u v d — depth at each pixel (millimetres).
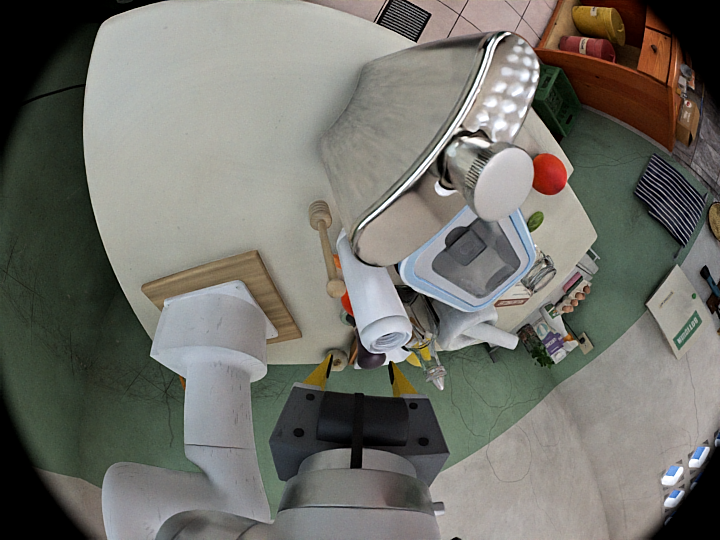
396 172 63
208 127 121
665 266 411
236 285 225
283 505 56
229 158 147
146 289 189
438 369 254
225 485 106
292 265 250
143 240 159
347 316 331
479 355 908
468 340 380
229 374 190
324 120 150
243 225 196
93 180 88
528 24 452
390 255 76
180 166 132
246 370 217
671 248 370
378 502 54
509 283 265
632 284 607
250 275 228
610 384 621
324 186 193
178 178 138
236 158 149
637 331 544
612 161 652
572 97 703
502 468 502
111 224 127
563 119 868
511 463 521
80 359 208
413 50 61
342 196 81
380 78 93
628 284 630
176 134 112
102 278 353
